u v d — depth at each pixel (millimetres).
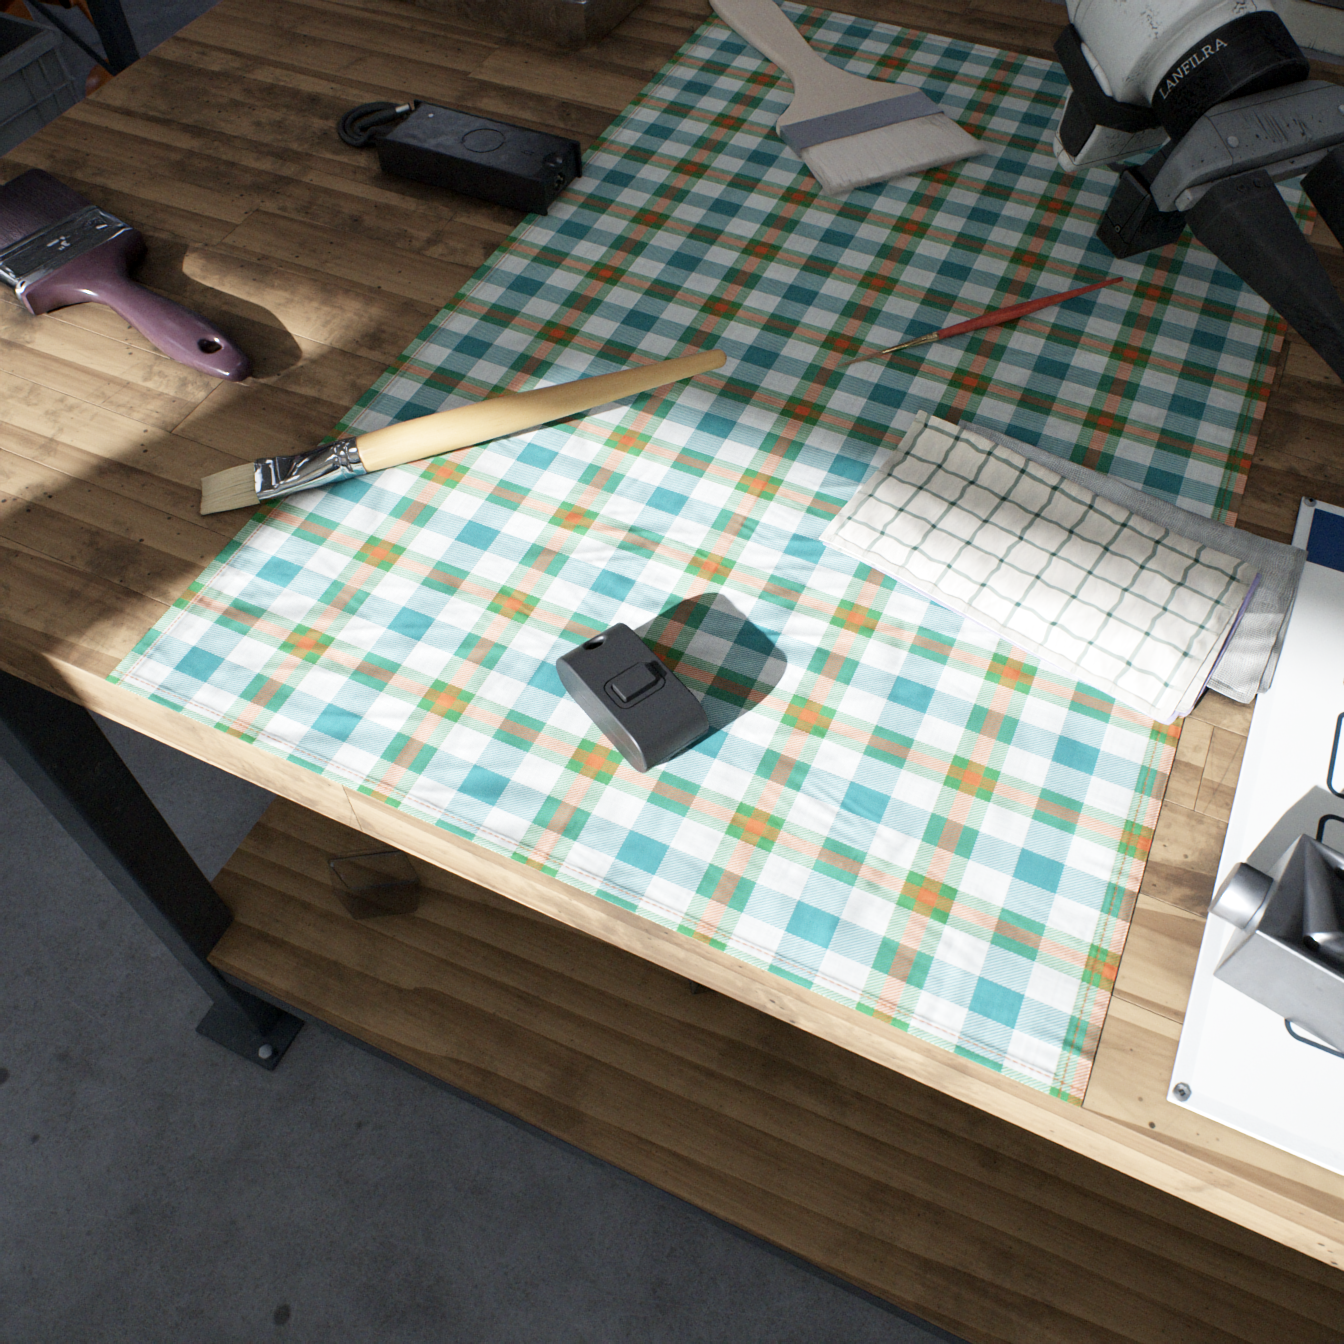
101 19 1858
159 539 552
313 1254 1163
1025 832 465
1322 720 493
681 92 776
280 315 645
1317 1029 412
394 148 706
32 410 602
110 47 1894
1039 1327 936
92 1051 1277
